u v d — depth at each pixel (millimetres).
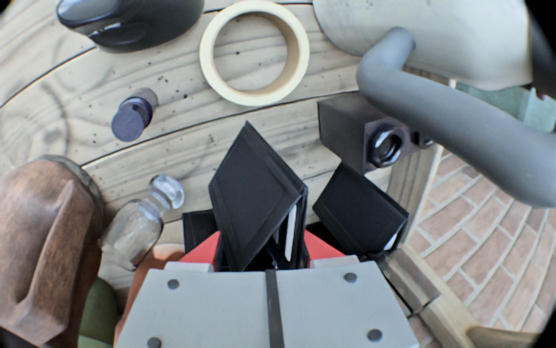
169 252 245
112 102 160
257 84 200
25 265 71
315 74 212
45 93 125
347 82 228
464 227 409
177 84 175
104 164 184
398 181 326
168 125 191
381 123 170
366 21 126
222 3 148
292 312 84
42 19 86
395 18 101
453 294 246
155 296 88
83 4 61
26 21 77
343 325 75
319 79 216
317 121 243
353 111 187
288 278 102
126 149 188
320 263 124
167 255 239
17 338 64
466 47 72
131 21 96
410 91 77
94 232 147
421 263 310
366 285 94
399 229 197
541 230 296
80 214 105
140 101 132
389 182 349
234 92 172
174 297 89
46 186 112
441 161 636
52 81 123
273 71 197
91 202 126
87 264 131
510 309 207
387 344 63
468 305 264
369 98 103
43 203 103
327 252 137
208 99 192
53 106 135
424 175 269
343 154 214
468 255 348
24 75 104
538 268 227
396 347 61
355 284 95
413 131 190
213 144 217
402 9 91
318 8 161
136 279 212
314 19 179
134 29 112
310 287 96
